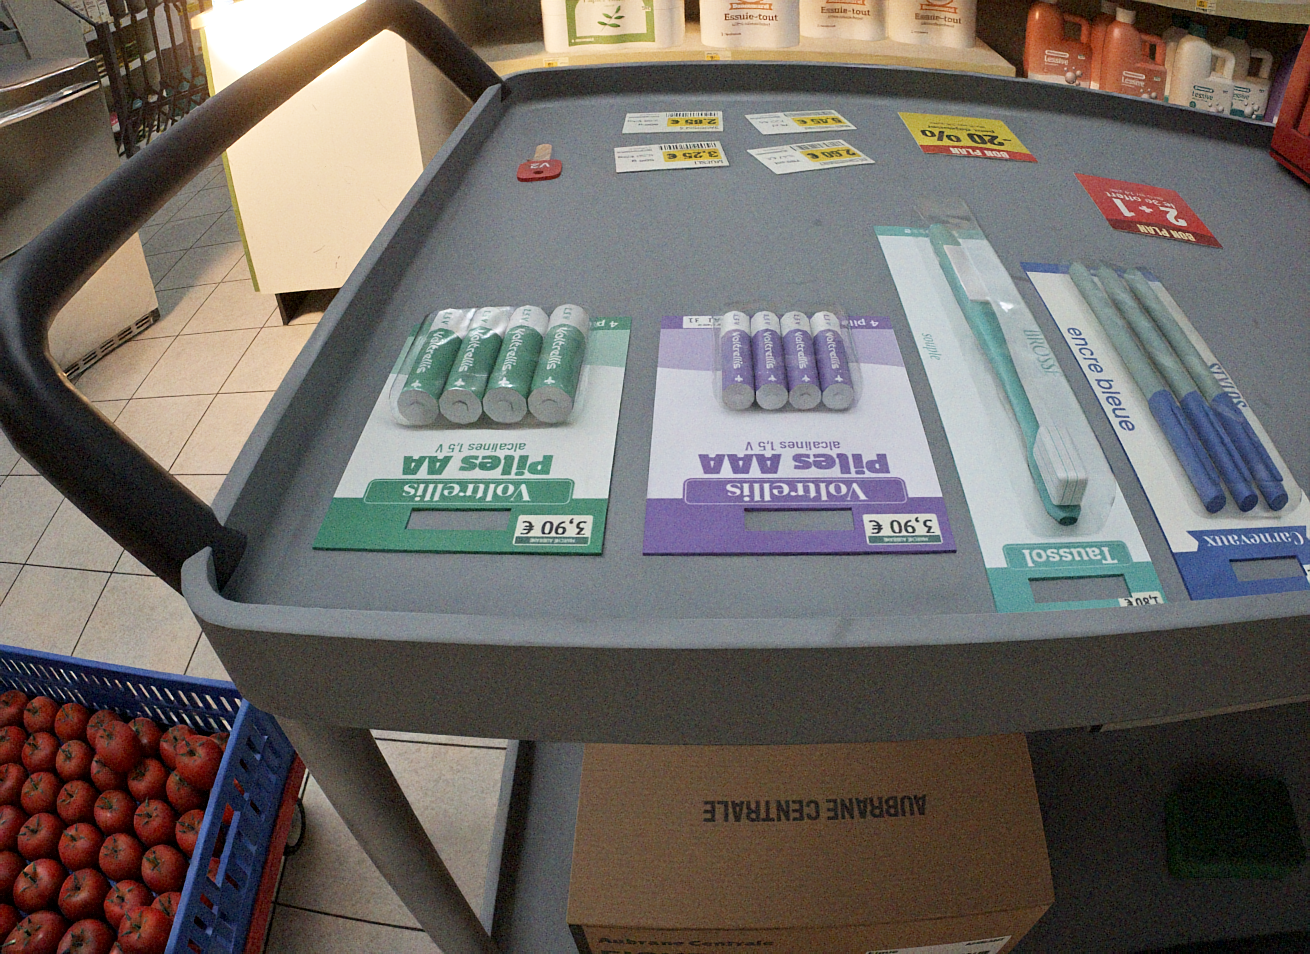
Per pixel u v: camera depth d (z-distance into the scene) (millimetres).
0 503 1697
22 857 871
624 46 1902
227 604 195
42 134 1717
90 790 913
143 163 242
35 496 1711
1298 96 455
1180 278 353
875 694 192
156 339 2221
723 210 403
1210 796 484
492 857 508
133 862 841
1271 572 216
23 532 1614
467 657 190
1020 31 2148
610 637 185
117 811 885
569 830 549
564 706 199
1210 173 470
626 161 455
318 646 191
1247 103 1874
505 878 514
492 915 477
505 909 502
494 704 201
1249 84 1838
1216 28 2024
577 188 432
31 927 762
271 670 200
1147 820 511
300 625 190
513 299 347
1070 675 187
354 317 310
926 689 191
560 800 567
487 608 226
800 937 399
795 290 343
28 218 1777
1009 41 2174
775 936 398
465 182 444
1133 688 191
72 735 980
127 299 2157
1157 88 1815
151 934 723
